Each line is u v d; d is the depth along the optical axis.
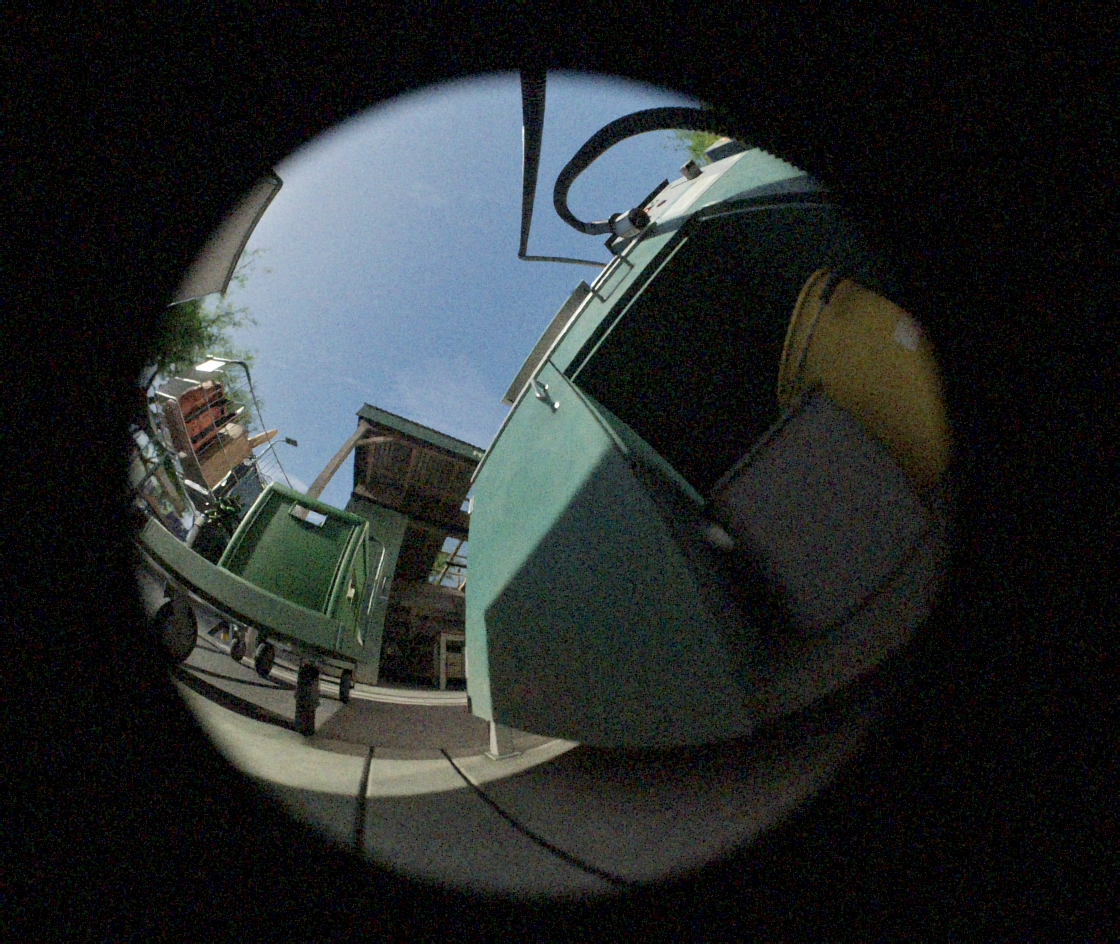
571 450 0.322
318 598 0.264
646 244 0.312
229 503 0.205
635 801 0.075
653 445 0.563
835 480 0.083
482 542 0.532
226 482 0.349
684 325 0.369
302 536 0.304
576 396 0.362
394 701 0.749
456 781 0.139
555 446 0.368
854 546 0.060
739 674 0.076
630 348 0.408
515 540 0.381
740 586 0.189
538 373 0.598
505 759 0.233
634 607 0.159
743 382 0.477
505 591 0.352
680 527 0.172
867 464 0.057
